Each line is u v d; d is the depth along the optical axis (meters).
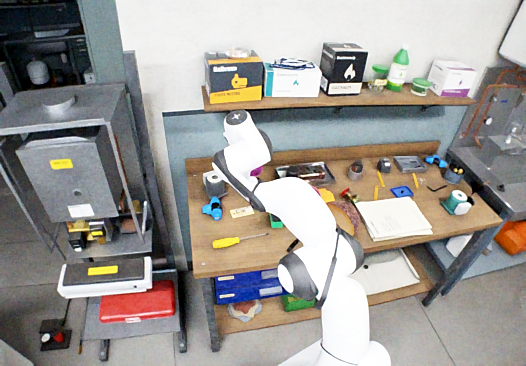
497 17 1.381
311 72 1.233
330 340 0.698
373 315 1.962
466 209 1.420
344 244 0.740
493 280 2.181
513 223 2.277
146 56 1.202
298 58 1.227
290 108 1.503
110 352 1.674
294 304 1.754
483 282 2.167
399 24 1.323
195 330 1.833
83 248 1.301
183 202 1.746
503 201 1.535
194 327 1.847
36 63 3.902
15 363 1.460
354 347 0.680
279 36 1.265
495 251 2.144
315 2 1.199
